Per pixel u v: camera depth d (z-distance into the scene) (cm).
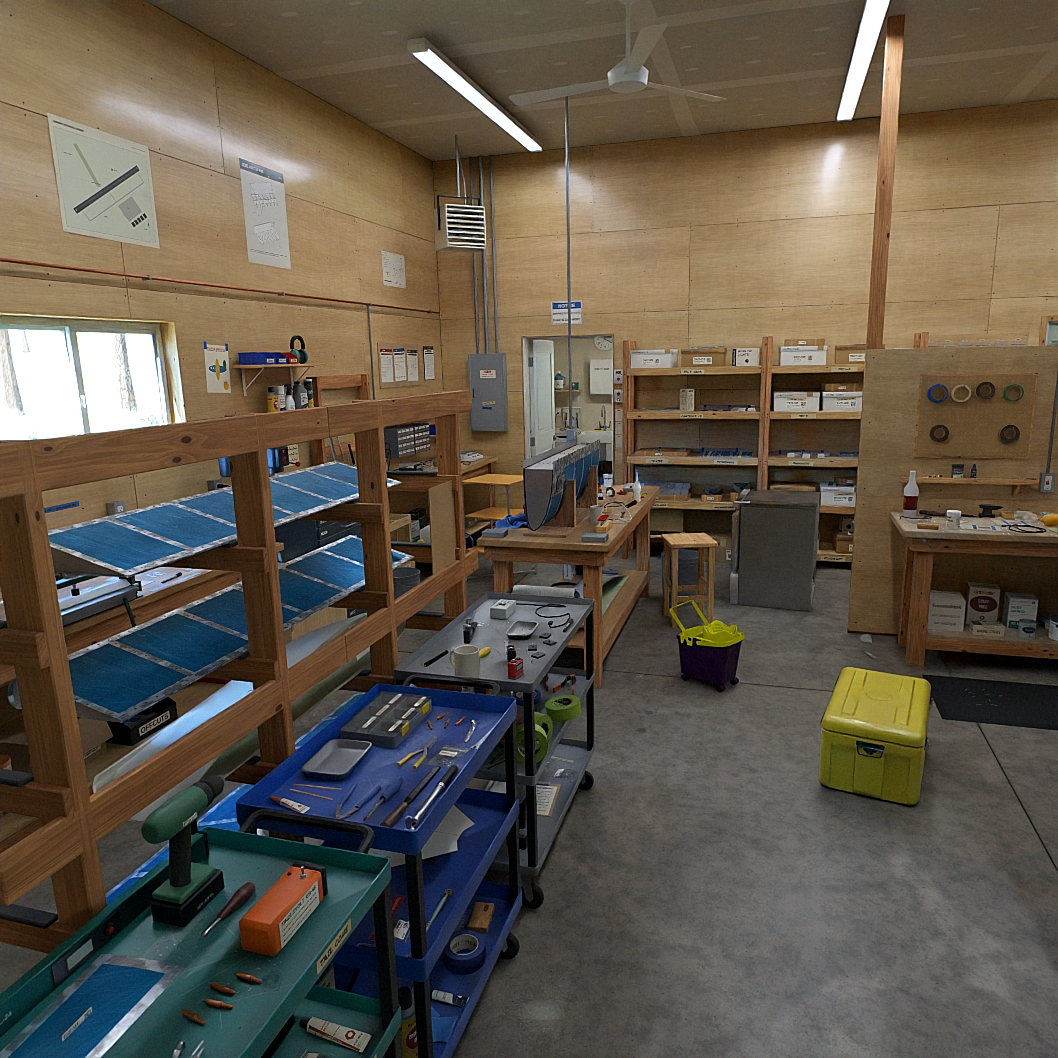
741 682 449.5
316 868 148.7
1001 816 315.1
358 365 630.2
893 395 485.9
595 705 423.9
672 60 505.8
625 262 716.8
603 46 480.6
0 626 138.7
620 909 266.8
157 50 416.6
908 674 455.5
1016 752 364.8
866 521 505.9
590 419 1075.8
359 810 185.8
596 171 707.4
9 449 129.4
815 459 662.3
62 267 361.9
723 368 668.1
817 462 662.5
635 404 741.4
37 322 365.9
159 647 197.1
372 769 204.4
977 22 457.5
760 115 626.2
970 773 347.6
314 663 219.8
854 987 231.9
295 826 176.4
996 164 620.9
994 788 335.3
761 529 571.0
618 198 706.9
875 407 490.3
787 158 661.8
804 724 396.9
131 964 133.4
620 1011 225.2
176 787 190.2
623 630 539.4
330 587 255.9
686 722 401.9
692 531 751.5
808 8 433.9
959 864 286.3
